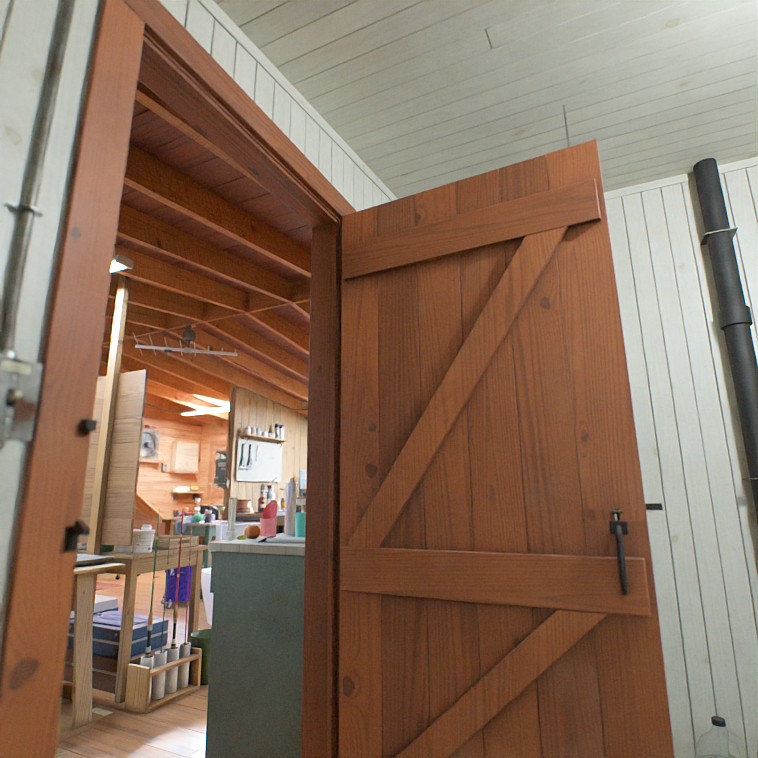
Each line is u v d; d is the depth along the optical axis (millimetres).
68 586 732
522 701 1135
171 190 2217
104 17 898
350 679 1340
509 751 1126
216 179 2352
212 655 1698
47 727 681
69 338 777
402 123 1735
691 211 2142
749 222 2035
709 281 2056
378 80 1519
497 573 1201
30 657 673
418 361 1440
